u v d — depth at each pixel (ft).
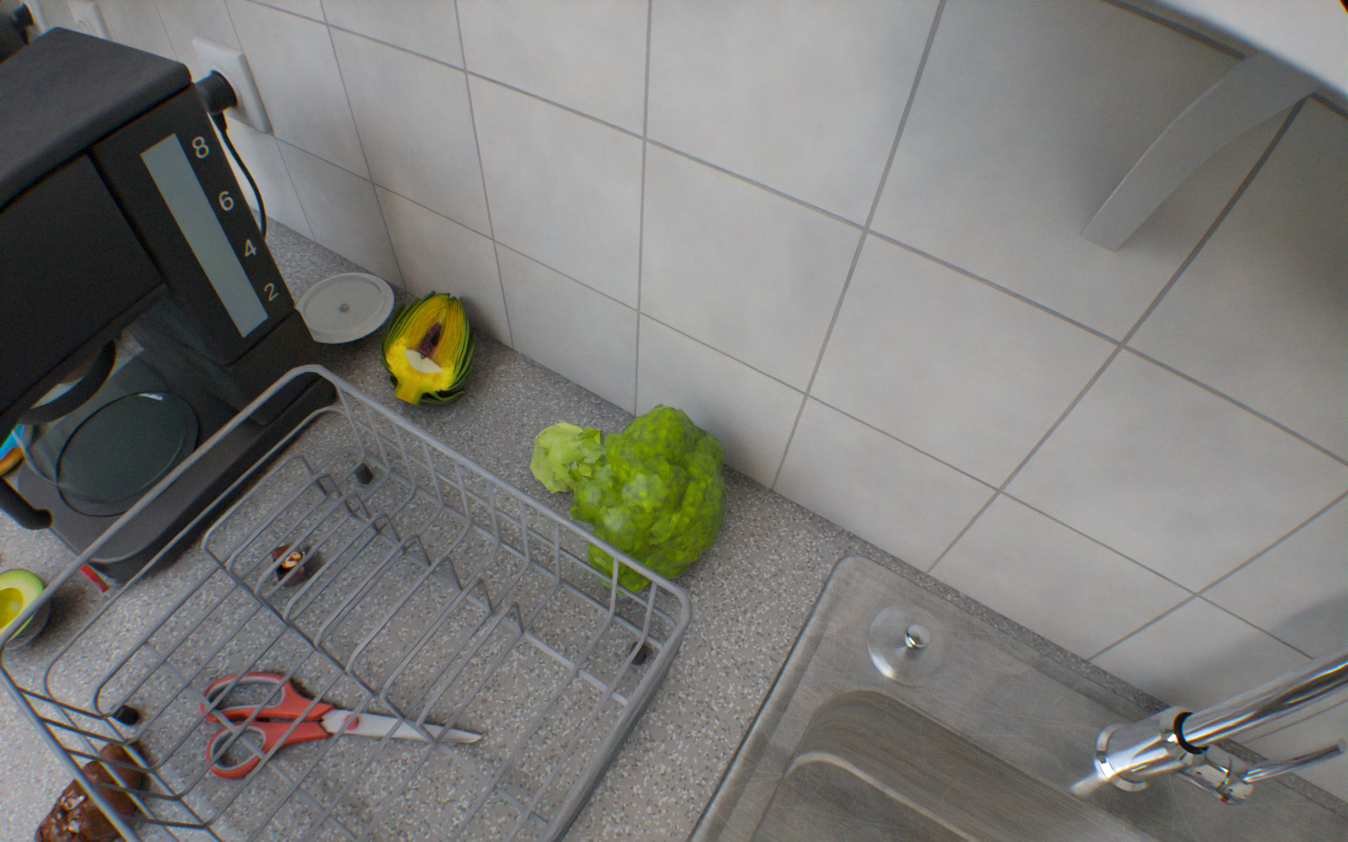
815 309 1.455
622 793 1.536
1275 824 1.512
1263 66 0.478
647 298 1.729
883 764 1.990
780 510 1.994
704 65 1.195
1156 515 1.325
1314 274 0.867
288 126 2.076
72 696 1.538
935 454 1.561
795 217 1.321
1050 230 1.064
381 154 1.914
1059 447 1.352
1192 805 1.550
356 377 2.181
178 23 1.999
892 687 1.706
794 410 1.723
